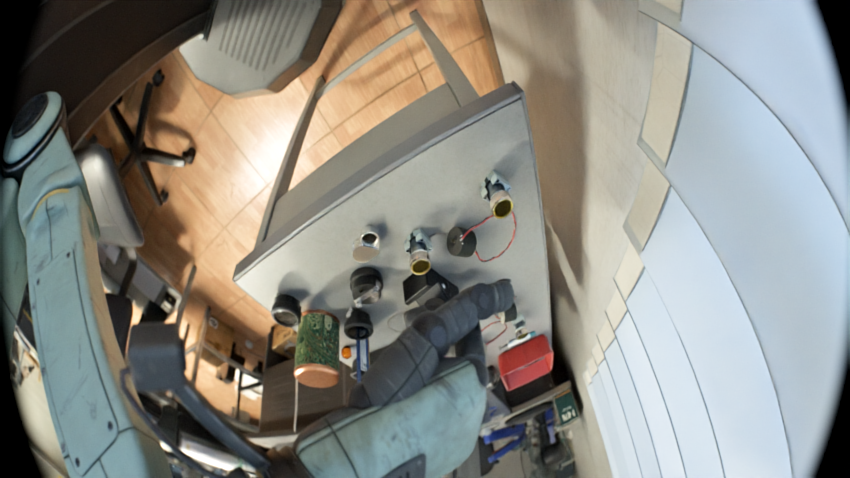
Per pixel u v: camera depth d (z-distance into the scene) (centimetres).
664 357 24.9
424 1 78.1
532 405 138.5
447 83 39.2
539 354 65.2
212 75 54.7
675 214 19.3
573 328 113.1
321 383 41.8
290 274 37.8
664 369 24.8
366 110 99.9
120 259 78.1
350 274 40.0
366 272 38.6
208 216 111.1
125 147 71.3
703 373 15.4
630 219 26.9
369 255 36.0
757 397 7.8
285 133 97.7
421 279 40.1
